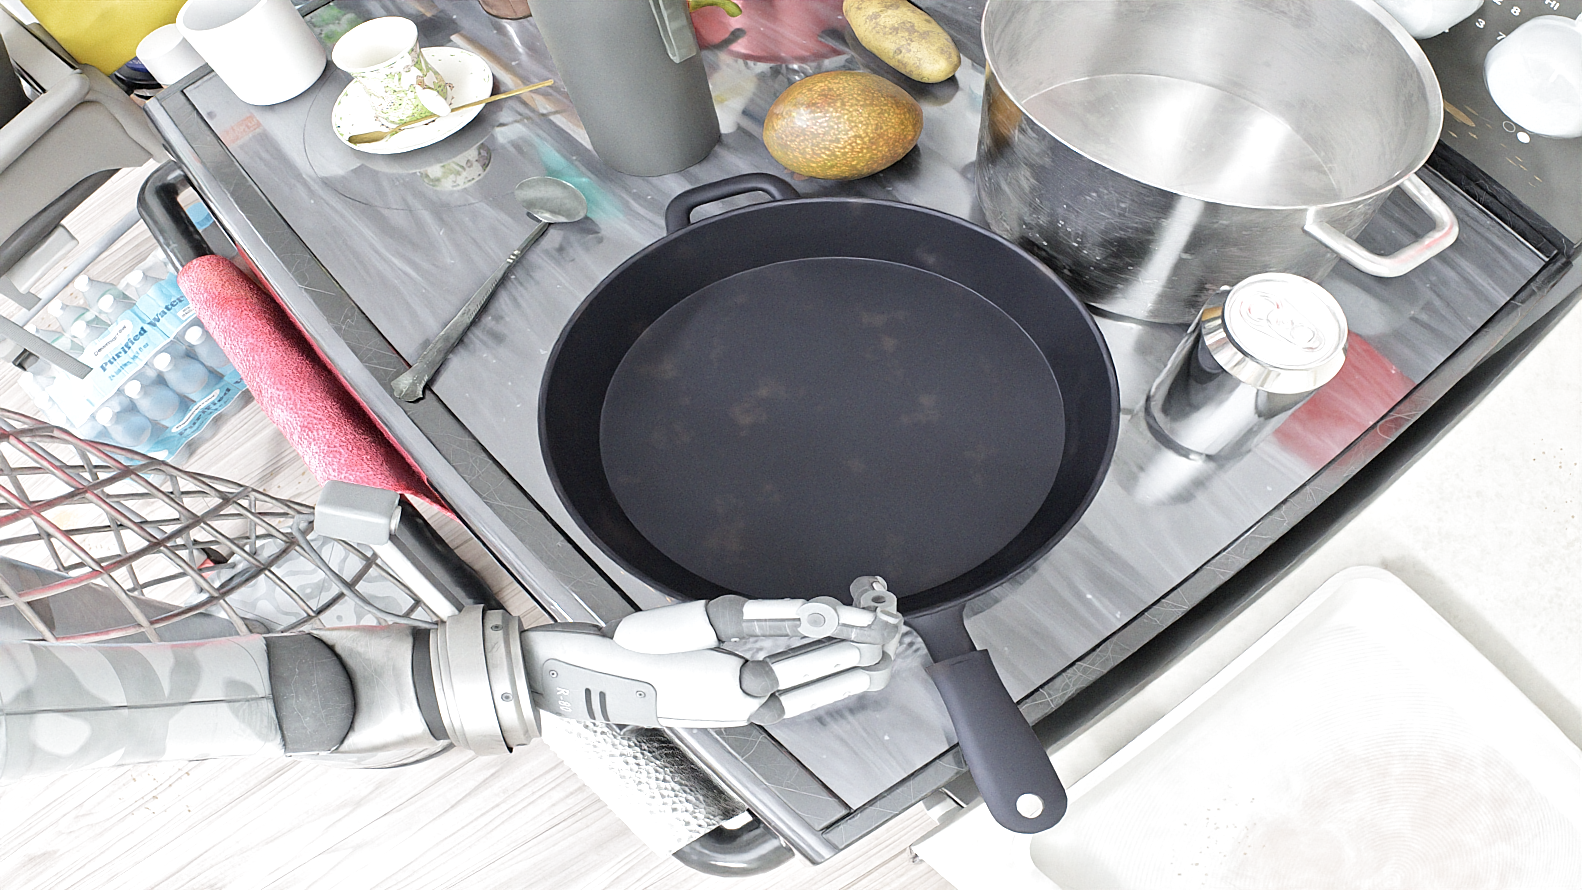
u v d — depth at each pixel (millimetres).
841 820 486
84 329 1452
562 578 537
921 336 571
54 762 249
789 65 654
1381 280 575
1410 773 471
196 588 1271
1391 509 525
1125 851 470
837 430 554
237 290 692
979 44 653
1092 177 459
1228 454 533
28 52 908
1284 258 487
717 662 360
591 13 469
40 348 1192
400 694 356
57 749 248
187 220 729
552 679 367
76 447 841
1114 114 621
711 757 501
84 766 264
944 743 498
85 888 1316
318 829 1352
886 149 568
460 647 356
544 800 1359
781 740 504
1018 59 573
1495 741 471
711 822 545
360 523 344
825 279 587
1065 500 508
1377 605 496
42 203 977
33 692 244
